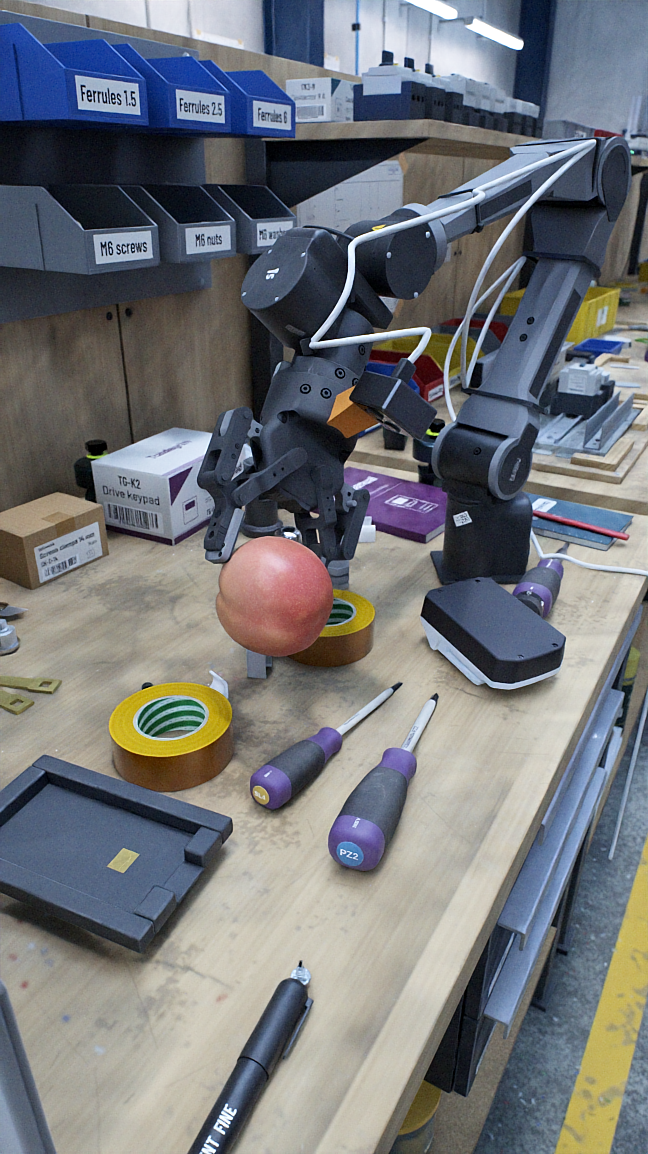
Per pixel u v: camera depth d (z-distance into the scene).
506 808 0.525
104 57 0.756
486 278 2.175
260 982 0.410
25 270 0.876
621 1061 1.265
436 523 0.933
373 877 0.473
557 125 1.618
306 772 0.531
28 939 0.432
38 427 0.954
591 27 7.294
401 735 0.595
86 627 0.737
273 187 1.157
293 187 1.142
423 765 0.564
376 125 1.024
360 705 0.629
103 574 0.836
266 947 0.429
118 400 1.060
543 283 0.769
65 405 0.982
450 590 0.696
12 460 0.931
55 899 0.426
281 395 0.562
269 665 0.677
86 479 0.942
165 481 0.865
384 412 0.505
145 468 0.884
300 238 0.544
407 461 1.188
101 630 0.732
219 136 0.976
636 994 1.372
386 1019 0.391
